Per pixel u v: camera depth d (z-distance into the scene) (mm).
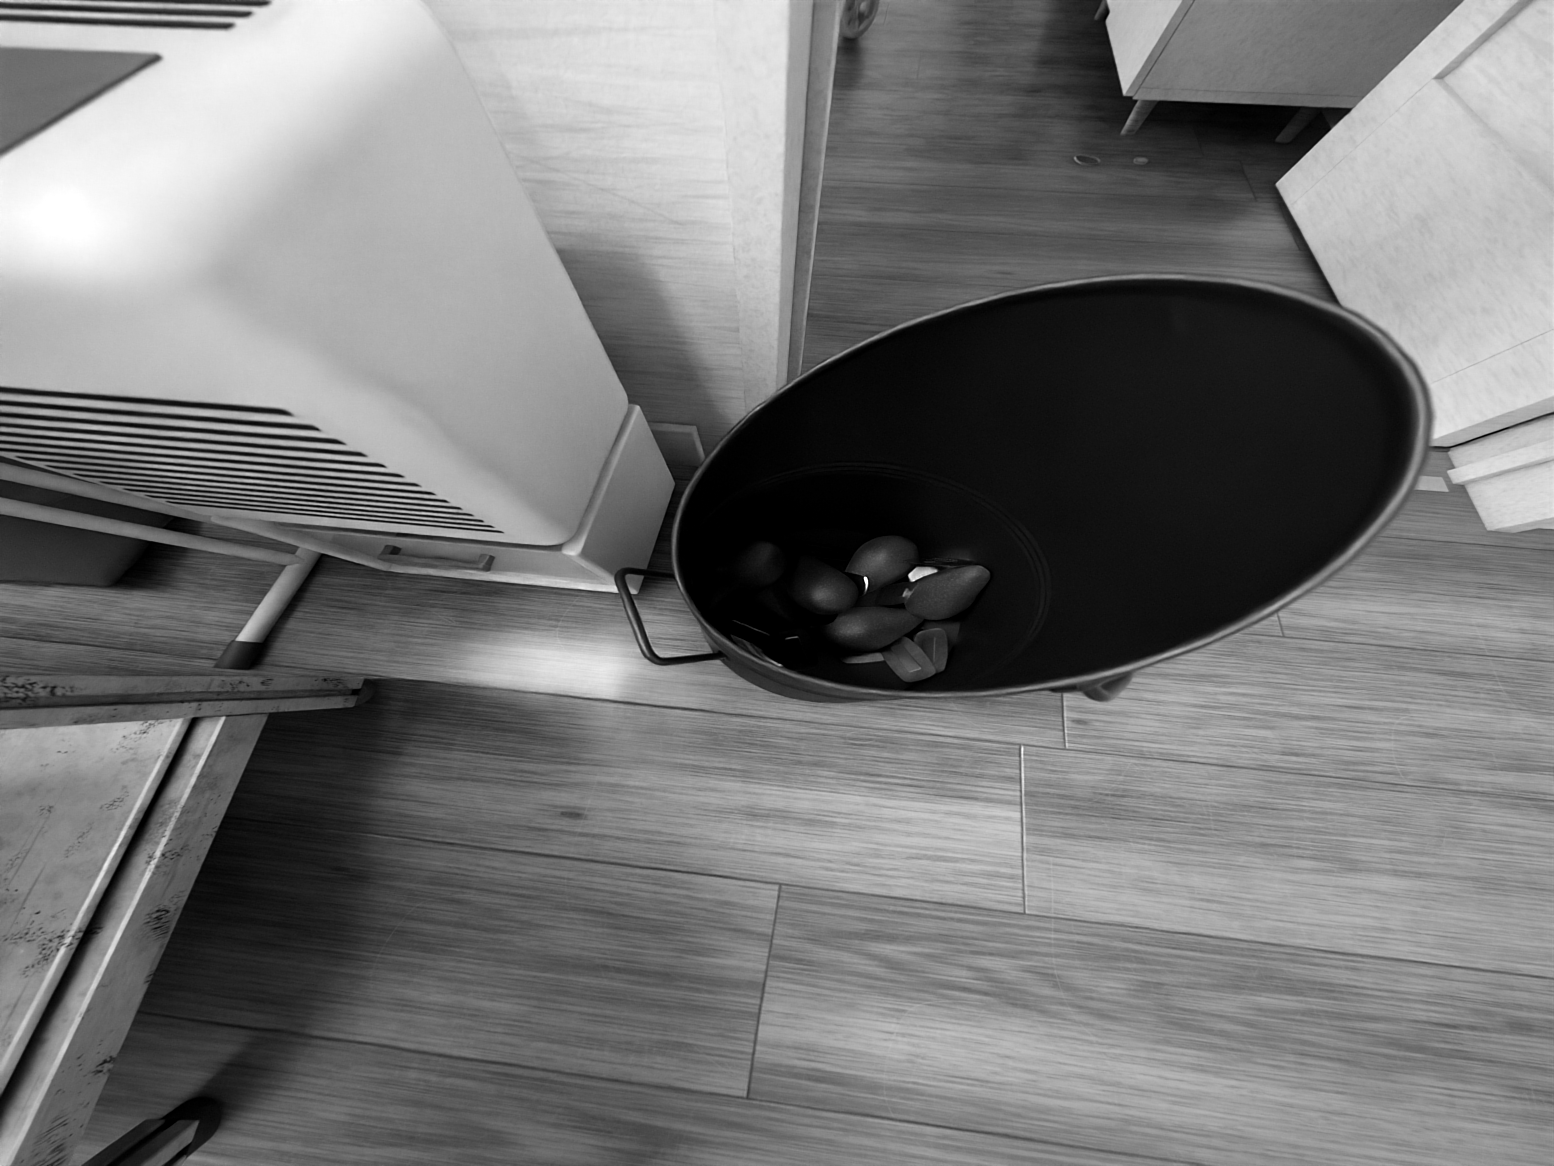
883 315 741
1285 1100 364
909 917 414
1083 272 783
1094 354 209
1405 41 768
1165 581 214
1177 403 201
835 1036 381
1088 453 258
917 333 222
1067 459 273
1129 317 186
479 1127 360
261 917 416
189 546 479
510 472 249
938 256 803
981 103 1026
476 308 203
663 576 351
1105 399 225
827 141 963
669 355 420
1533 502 541
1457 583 544
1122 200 870
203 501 302
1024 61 1110
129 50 128
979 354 232
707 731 480
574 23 208
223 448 209
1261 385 171
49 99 114
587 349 303
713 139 247
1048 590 333
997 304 200
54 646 521
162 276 113
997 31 1180
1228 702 489
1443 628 522
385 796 456
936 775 462
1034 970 398
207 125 117
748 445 292
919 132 976
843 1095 366
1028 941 406
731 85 215
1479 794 452
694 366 432
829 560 560
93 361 147
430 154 168
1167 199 870
